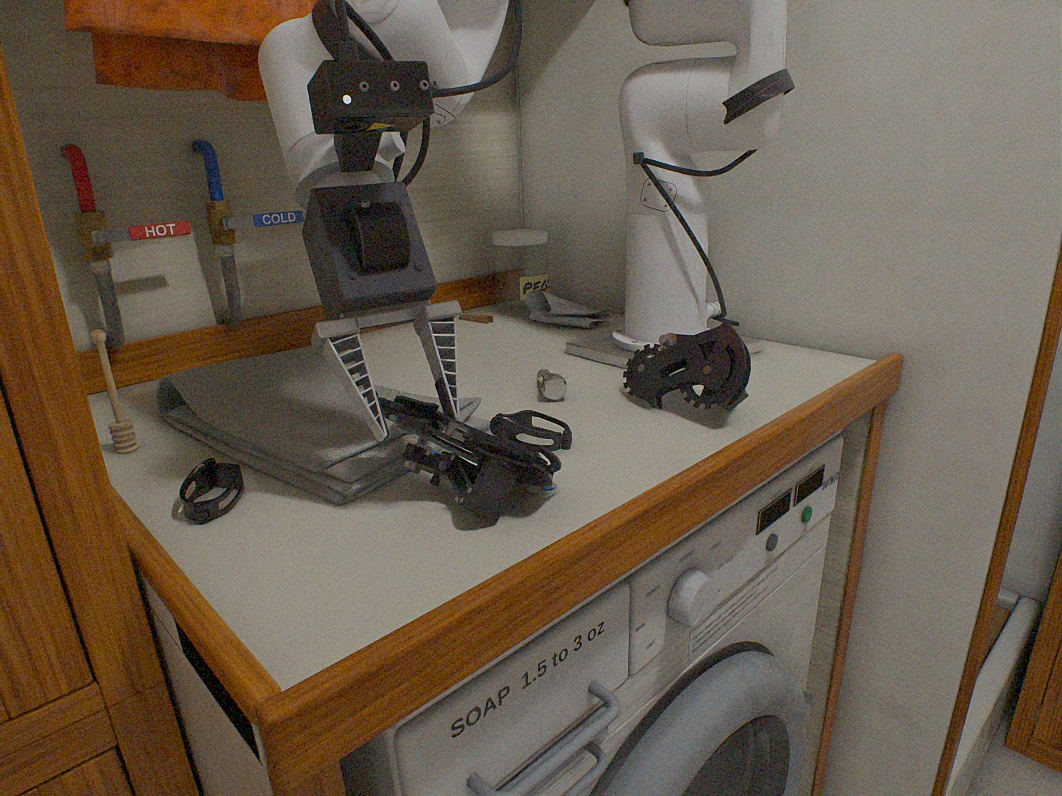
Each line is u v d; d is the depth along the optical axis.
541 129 1.075
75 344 0.750
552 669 0.470
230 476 0.523
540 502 0.493
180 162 0.782
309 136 0.481
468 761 0.429
